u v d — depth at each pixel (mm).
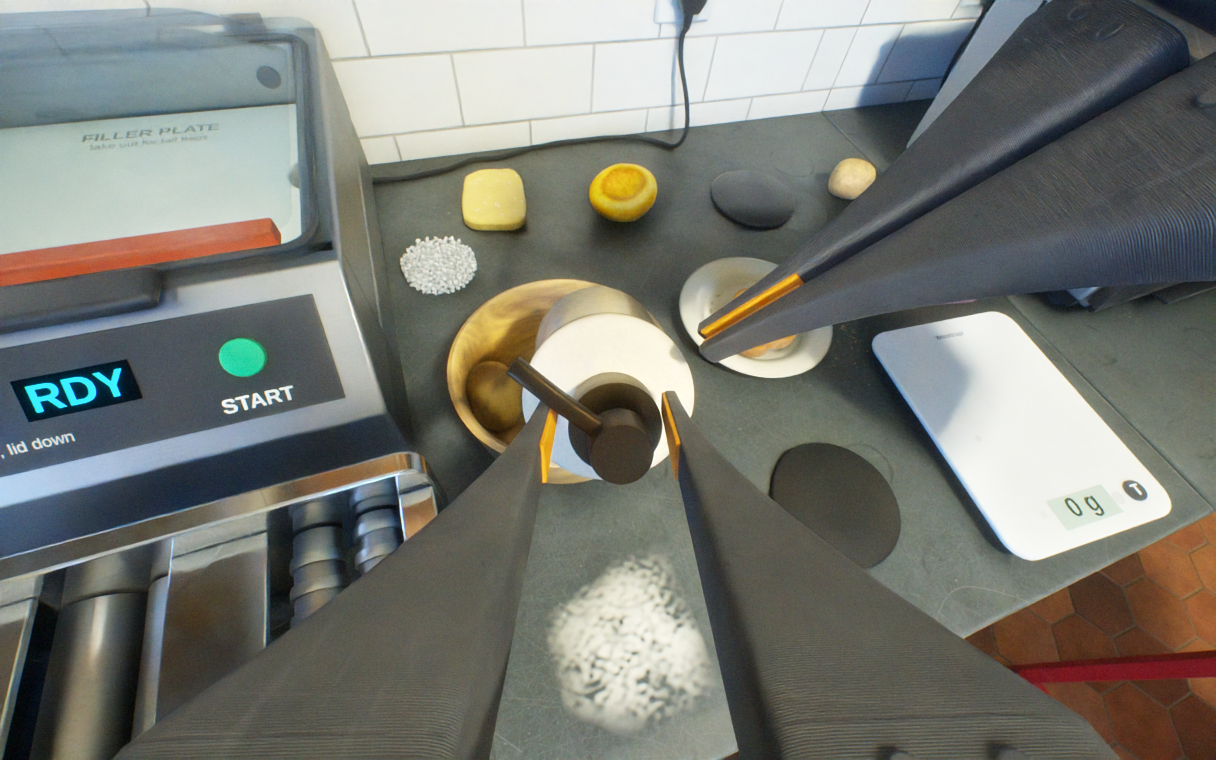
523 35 514
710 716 309
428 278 460
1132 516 394
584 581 345
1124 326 540
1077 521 386
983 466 406
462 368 347
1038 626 1248
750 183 605
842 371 469
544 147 614
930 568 374
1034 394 452
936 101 585
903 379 448
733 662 75
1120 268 99
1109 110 102
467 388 343
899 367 455
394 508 252
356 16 454
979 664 66
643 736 300
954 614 357
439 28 484
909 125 735
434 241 492
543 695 307
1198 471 445
